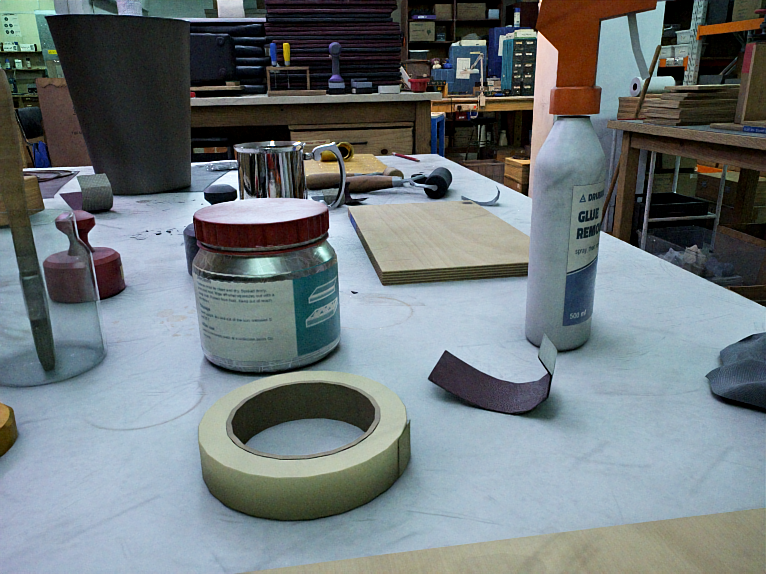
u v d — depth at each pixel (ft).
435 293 1.935
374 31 9.514
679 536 0.818
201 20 9.993
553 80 12.811
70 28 3.318
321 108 9.023
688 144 9.141
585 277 1.458
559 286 1.448
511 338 1.591
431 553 0.796
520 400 1.267
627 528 0.834
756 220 12.389
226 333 1.388
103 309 1.856
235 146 2.466
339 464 0.952
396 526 0.932
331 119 9.091
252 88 10.402
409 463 1.083
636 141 10.476
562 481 1.028
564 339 1.489
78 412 1.276
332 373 1.247
